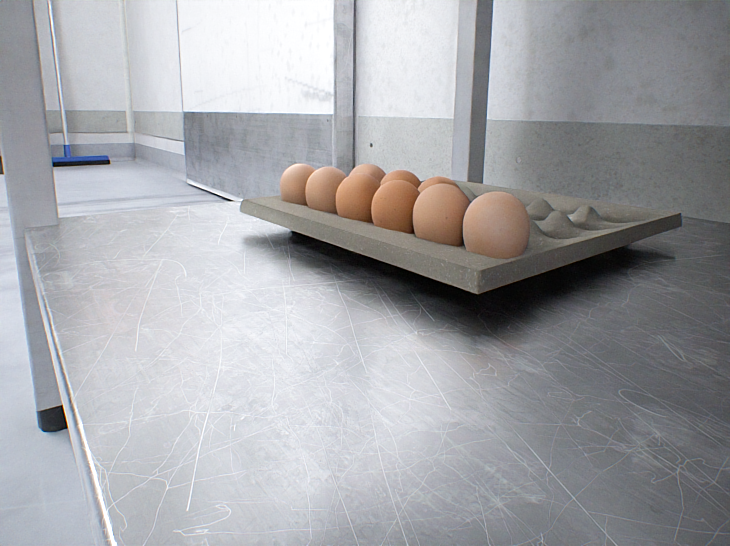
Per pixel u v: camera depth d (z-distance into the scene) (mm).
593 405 206
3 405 595
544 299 324
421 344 258
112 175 2670
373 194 432
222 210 595
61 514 436
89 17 3164
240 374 226
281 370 230
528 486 160
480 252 330
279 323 281
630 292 338
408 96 1135
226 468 166
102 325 275
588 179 801
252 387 216
